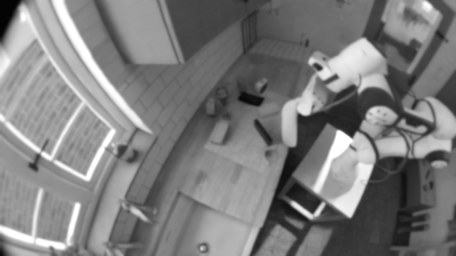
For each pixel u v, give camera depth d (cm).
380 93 26.1
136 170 57.6
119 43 30.3
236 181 74.7
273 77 110.3
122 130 62.0
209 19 33.6
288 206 152.8
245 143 84.2
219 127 84.4
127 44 30.4
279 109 89.5
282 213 149.5
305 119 203.8
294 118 61.5
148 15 21.5
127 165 58.7
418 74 96.5
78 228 36.0
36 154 16.3
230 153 81.5
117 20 22.3
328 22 108.0
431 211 98.6
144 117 57.6
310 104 40.5
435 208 93.6
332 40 122.3
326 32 117.7
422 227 94.2
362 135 58.2
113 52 32.5
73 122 33.9
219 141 80.2
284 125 69.1
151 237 59.9
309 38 131.1
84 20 15.9
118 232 50.0
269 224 144.7
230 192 72.1
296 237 137.2
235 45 112.3
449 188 80.0
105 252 38.2
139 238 58.8
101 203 48.9
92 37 22.0
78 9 11.5
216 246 80.3
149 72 51.5
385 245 120.0
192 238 82.0
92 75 35.6
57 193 26.7
